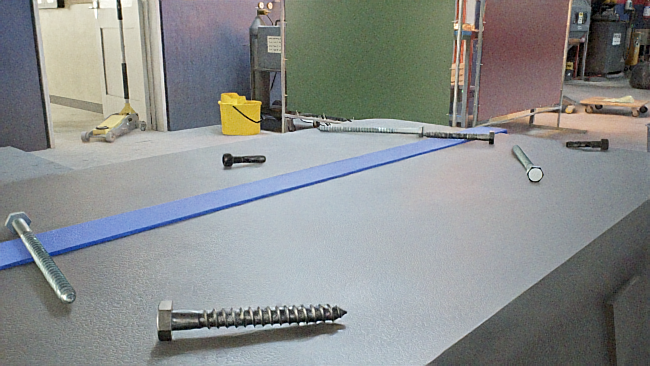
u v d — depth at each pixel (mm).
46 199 574
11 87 3914
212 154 780
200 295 369
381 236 475
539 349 347
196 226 497
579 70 10741
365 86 3881
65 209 542
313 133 939
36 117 4068
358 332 325
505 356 319
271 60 4866
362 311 349
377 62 3776
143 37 4763
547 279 397
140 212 525
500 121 4172
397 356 301
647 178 663
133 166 711
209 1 4948
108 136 4392
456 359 304
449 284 386
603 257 448
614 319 423
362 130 931
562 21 4698
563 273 410
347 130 940
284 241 463
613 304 422
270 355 302
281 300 362
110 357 299
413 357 300
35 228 491
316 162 736
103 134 4753
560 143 864
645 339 499
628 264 472
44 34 6482
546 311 365
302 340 316
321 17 4030
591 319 406
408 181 646
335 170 682
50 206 551
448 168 707
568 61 10455
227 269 409
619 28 10676
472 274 402
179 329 315
